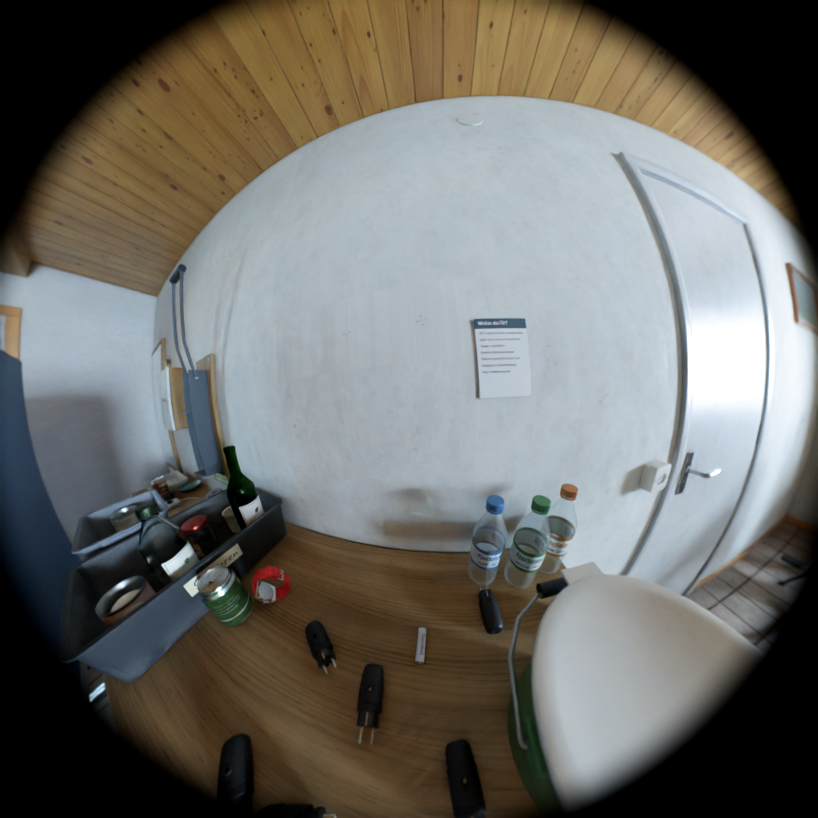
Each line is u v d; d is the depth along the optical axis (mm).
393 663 110
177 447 611
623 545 225
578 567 97
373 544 354
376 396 308
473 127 175
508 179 198
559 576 185
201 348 430
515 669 79
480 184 213
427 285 269
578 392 236
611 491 231
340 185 267
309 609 178
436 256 258
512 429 269
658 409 189
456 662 105
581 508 251
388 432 311
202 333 423
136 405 551
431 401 291
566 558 265
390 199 254
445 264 258
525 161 176
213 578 125
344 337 308
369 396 311
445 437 293
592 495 243
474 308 259
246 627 116
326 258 297
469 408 280
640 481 209
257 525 273
